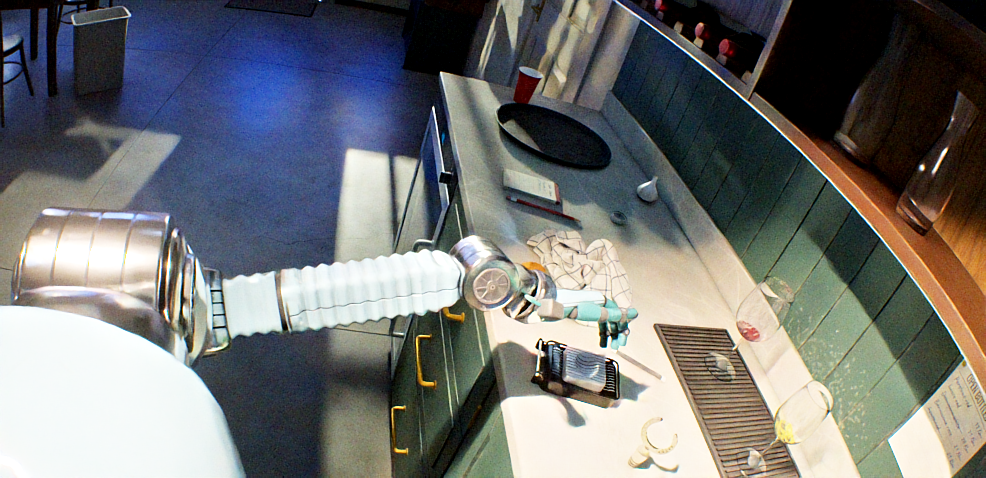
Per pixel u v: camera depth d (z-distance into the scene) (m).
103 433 0.128
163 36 3.811
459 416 1.011
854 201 0.564
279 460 1.540
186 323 0.259
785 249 0.994
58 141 2.413
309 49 4.182
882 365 0.696
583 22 2.205
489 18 3.776
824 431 0.789
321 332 1.991
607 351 0.919
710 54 0.928
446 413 1.082
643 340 0.967
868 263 0.765
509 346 0.869
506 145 1.443
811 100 0.794
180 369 0.187
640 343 0.958
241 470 0.188
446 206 1.379
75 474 0.111
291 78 3.649
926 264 0.443
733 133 1.193
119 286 0.227
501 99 1.708
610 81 1.890
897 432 0.624
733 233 1.163
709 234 1.241
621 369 0.892
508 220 1.156
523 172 1.347
